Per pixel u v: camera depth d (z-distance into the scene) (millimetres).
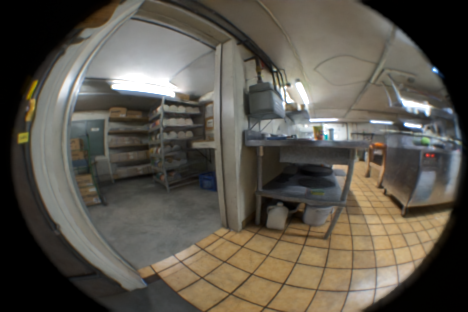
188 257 544
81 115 1252
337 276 221
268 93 724
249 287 302
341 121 4193
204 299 195
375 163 1493
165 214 1097
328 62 850
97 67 474
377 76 603
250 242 736
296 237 726
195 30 458
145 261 400
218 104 786
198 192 1813
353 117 3190
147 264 379
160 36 471
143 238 641
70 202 139
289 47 753
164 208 1228
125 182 2044
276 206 918
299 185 971
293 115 1761
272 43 728
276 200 1296
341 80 1182
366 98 1477
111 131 1758
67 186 152
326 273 284
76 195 192
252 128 957
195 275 383
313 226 824
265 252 609
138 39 398
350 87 1300
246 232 870
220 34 556
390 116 1751
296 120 2156
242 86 818
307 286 230
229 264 508
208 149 2309
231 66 689
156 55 755
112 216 807
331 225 600
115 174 2150
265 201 1296
